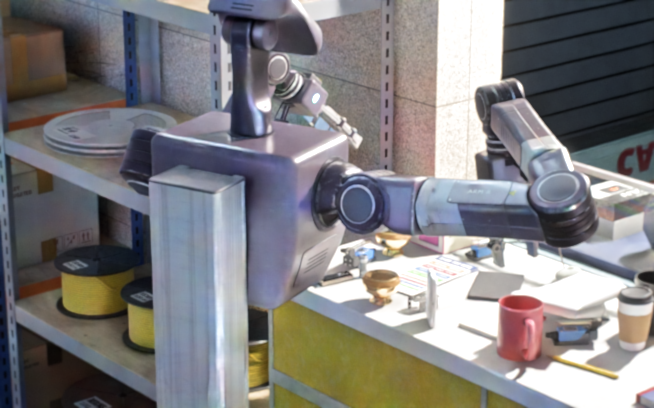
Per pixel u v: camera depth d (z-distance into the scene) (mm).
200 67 4239
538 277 3320
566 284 3065
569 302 2958
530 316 2900
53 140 4002
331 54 3827
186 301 2665
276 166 2628
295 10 2662
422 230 2625
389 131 3687
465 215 2573
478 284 3260
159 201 2637
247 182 2667
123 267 4161
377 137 3763
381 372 3162
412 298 3152
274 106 4034
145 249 4628
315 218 2700
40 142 4045
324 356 3290
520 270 3357
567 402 2772
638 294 2948
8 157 4155
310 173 2664
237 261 2664
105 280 4142
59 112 4313
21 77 4409
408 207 2612
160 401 2756
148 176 2858
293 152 2648
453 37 3572
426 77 3596
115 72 4554
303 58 3909
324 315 3262
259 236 2684
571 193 2498
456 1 3551
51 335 4118
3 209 4166
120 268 4155
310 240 2707
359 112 3793
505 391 2876
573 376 2871
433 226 2617
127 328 4085
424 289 3245
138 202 3676
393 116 3706
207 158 2695
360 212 2646
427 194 2604
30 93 4441
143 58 4356
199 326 2665
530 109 2714
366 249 3393
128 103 4448
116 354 3948
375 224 2646
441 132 3620
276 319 3389
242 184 2639
